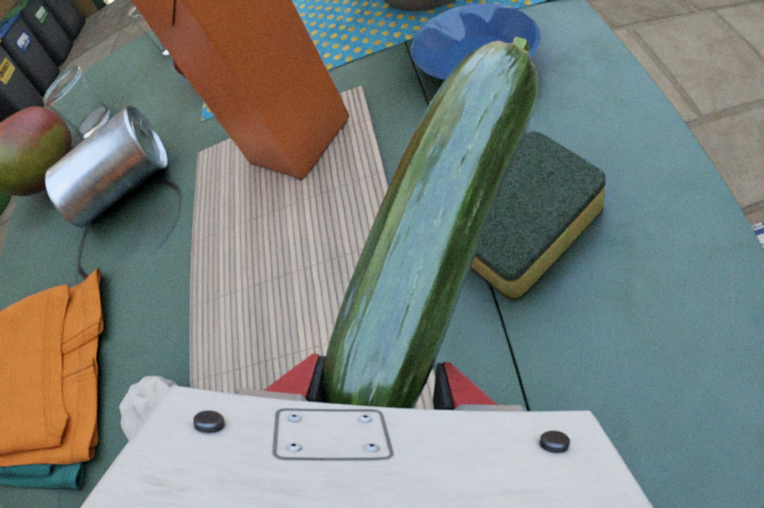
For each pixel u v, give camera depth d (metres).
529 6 0.448
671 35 1.363
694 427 0.234
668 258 0.288
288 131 0.373
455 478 0.081
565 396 0.269
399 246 0.146
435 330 0.144
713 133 1.147
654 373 0.258
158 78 0.595
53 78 2.701
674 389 0.249
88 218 0.456
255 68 0.325
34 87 2.579
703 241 0.284
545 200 0.299
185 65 0.334
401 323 0.139
